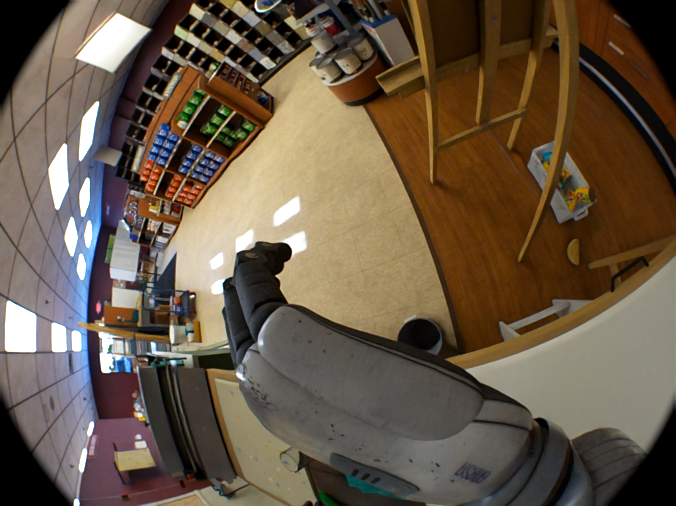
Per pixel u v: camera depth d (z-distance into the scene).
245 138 2.660
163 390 0.654
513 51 0.279
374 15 0.910
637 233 0.367
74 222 2.335
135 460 0.979
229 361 0.885
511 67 0.892
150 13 0.963
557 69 0.640
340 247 1.490
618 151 0.427
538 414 0.170
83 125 1.338
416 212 1.227
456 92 1.163
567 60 0.102
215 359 0.828
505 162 0.945
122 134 3.217
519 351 0.223
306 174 1.844
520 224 0.870
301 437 0.067
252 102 2.234
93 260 5.035
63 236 1.810
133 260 4.325
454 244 1.072
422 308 1.108
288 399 0.067
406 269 1.204
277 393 0.068
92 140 1.992
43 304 1.017
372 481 0.057
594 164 0.573
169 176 3.106
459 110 1.141
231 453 0.557
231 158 2.892
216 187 3.132
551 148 0.762
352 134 1.636
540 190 0.810
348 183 1.557
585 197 0.538
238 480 1.360
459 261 1.041
